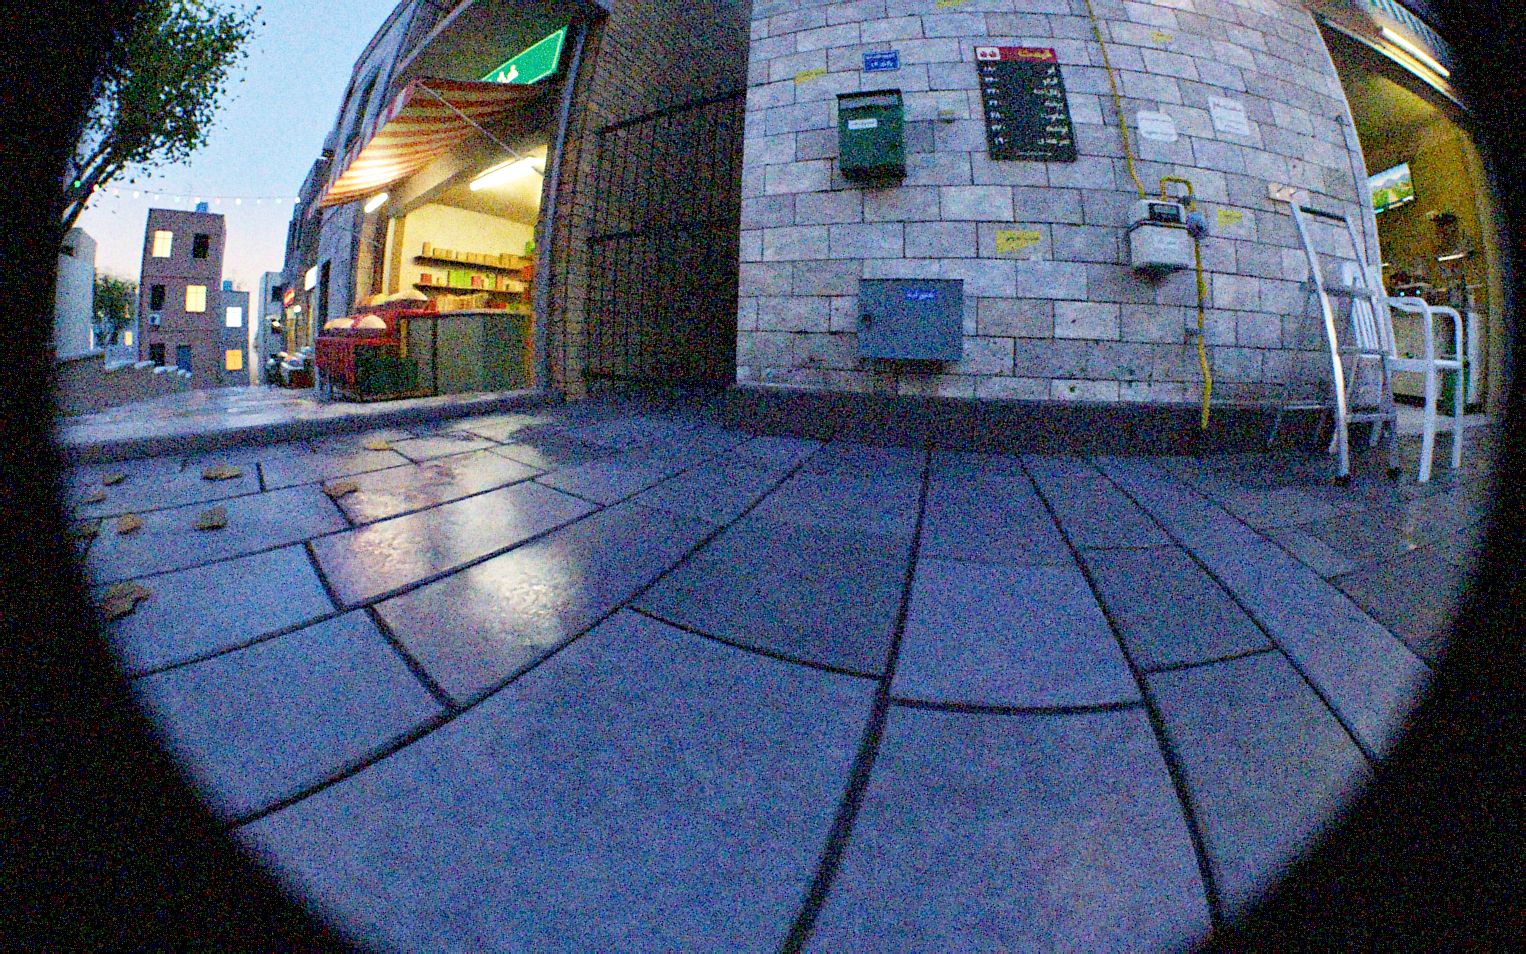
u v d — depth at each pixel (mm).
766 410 1845
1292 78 858
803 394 1784
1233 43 1005
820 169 1859
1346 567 265
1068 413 1401
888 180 1751
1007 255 1583
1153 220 1209
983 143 1591
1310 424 913
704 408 2477
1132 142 1334
